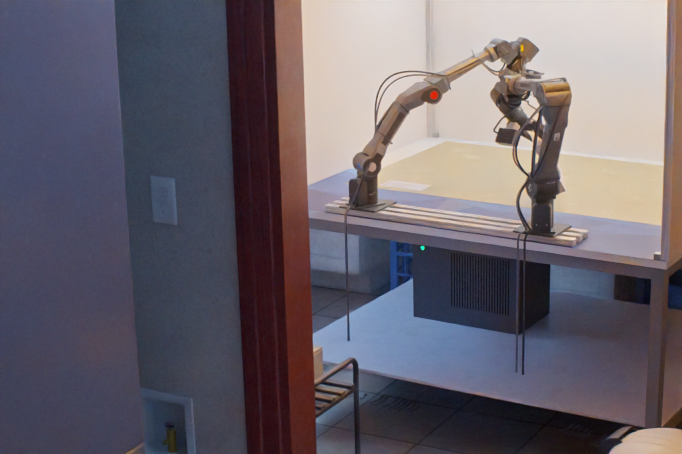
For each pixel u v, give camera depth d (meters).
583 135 5.109
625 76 4.969
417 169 4.952
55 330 2.766
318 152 4.815
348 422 4.754
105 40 2.800
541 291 4.941
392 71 5.156
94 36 2.770
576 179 4.766
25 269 2.672
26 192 2.651
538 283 4.911
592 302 5.123
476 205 4.495
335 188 4.740
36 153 2.663
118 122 2.865
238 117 3.265
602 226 4.236
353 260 5.908
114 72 2.836
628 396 4.298
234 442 3.532
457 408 4.838
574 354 4.646
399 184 4.762
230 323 3.446
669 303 5.290
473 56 4.458
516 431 4.642
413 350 4.728
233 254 3.390
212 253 3.420
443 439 4.602
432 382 4.461
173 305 3.519
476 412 4.801
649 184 4.680
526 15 5.114
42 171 2.684
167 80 3.362
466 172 4.894
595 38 4.994
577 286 5.448
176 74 3.345
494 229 4.173
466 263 4.872
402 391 4.994
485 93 5.277
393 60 5.153
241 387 3.478
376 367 4.594
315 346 3.852
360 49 4.958
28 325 2.695
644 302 5.303
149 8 3.337
